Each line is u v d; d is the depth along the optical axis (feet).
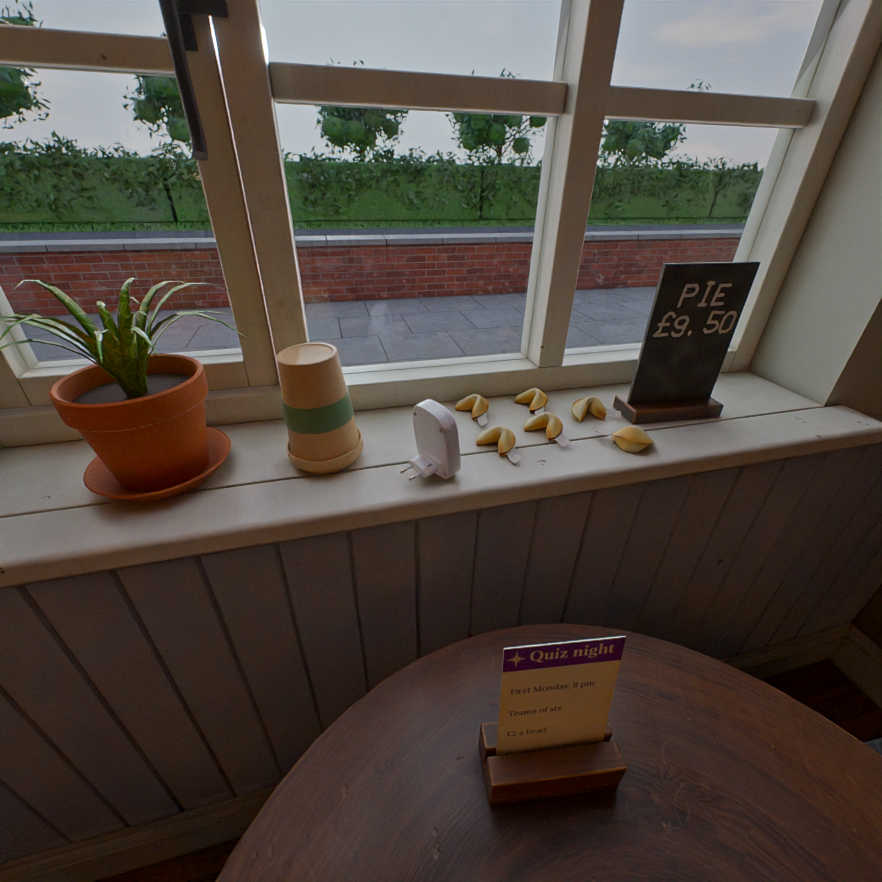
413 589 2.262
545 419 2.023
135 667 2.045
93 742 2.236
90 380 1.600
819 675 4.086
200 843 2.939
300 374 1.524
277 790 1.280
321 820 1.223
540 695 1.194
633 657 1.649
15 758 2.152
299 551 1.939
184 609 1.940
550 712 1.227
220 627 2.051
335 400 1.621
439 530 2.090
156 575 1.808
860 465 2.735
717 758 1.367
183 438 1.562
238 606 2.014
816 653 4.072
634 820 1.233
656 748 1.389
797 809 1.260
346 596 2.163
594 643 1.139
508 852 1.171
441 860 1.155
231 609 2.012
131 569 1.762
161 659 2.077
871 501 3.003
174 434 1.523
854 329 2.166
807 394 2.418
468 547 2.203
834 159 2.162
